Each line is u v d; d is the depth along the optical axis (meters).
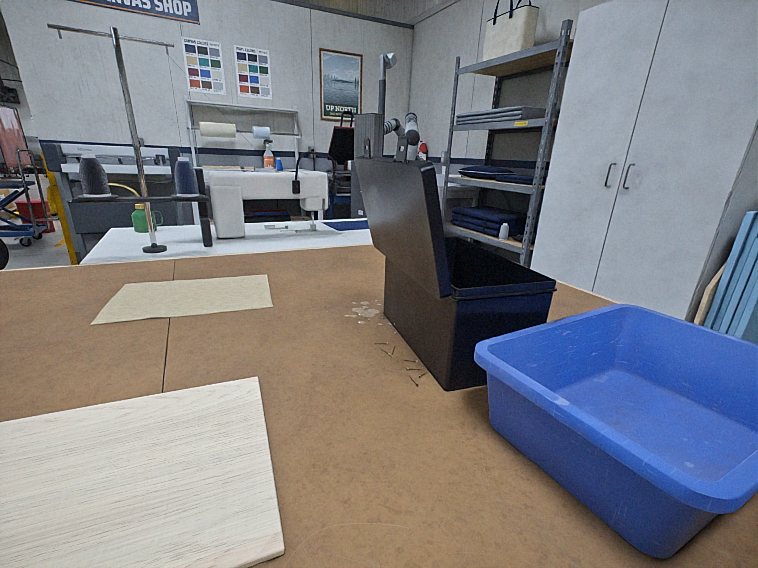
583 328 0.576
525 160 3.000
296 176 1.474
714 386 0.539
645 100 1.780
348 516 0.369
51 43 3.031
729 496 0.278
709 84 1.569
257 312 0.814
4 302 0.820
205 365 0.611
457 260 0.826
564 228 2.232
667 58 1.688
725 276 1.598
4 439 0.442
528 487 0.409
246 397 0.524
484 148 3.395
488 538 0.354
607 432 0.334
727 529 0.376
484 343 0.482
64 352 0.637
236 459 0.420
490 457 0.447
